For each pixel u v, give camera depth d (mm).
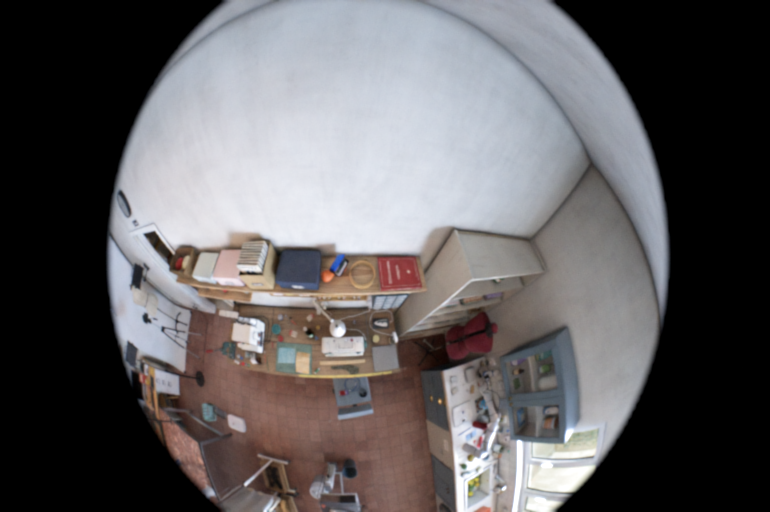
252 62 197
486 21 132
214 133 308
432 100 423
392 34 245
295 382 1829
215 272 676
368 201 749
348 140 513
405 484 1227
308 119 422
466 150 578
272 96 319
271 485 652
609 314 390
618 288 339
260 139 417
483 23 148
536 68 202
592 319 539
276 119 385
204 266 683
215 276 665
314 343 1566
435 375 1749
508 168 641
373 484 1188
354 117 451
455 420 1243
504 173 666
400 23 215
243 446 946
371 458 1451
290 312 1664
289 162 526
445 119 477
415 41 264
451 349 1631
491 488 653
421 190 733
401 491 1141
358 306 1877
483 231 1035
